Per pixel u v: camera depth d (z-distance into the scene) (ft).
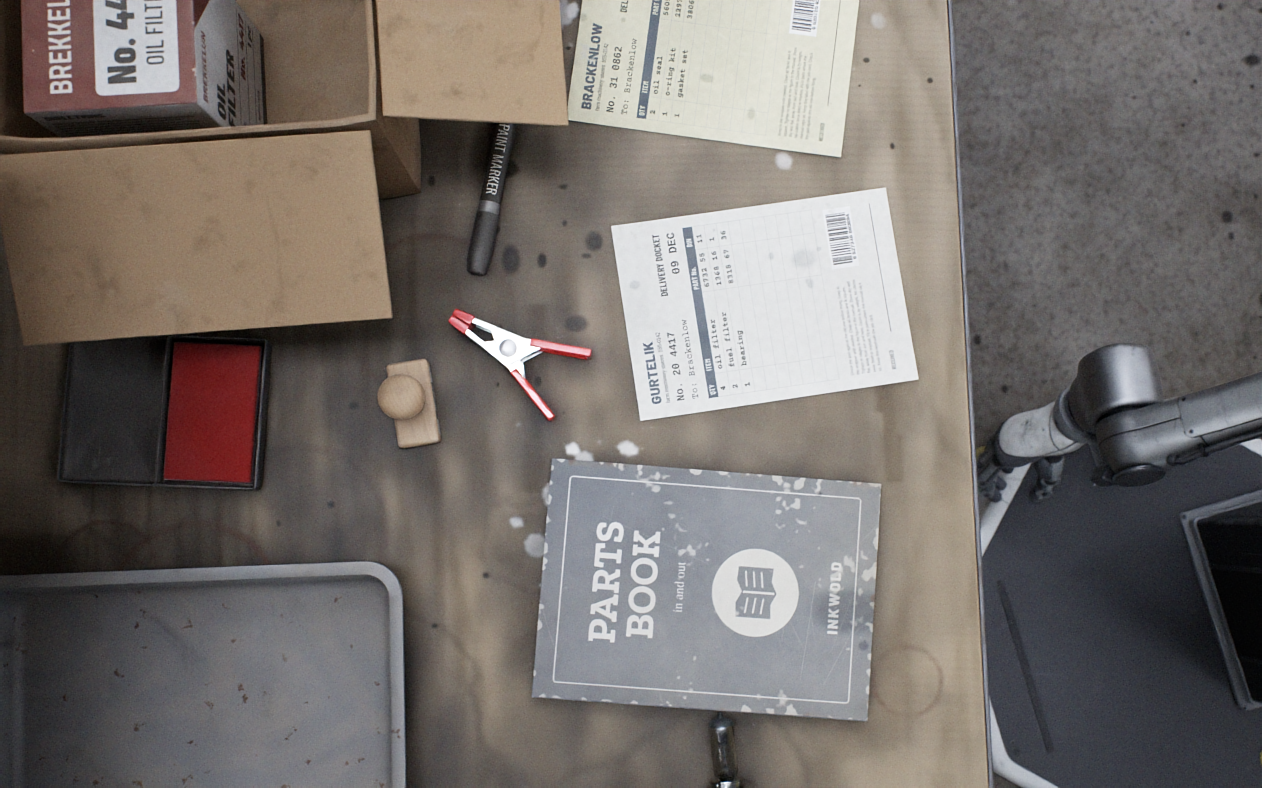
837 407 2.947
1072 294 5.889
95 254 2.424
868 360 2.957
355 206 2.433
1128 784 4.846
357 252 2.455
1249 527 4.481
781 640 2.833
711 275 2.964
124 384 2.880
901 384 2.958
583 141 2.985
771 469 2.928
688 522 2.850
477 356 2.927
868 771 2.870
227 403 2.849
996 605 4.892
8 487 2.858
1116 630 4.901
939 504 2.935
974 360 5.842
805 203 2.987
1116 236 5.924
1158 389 4.007
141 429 2.872
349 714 2.826
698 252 2.967
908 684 2.892
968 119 5.951
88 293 2.441
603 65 3.001
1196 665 4.899
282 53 2.965
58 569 2.845
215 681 2.822
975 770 2.880
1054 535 4.927
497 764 2.840
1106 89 5.991
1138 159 5.964
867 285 2.975
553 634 2.815
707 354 2.946
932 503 2.934
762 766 2.863
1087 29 6.016
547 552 2.832
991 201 5.917
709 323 2.953
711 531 2.850
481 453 2.905
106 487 2.865
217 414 2.846
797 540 2.855
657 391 2.931
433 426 2.853
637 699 2.808
